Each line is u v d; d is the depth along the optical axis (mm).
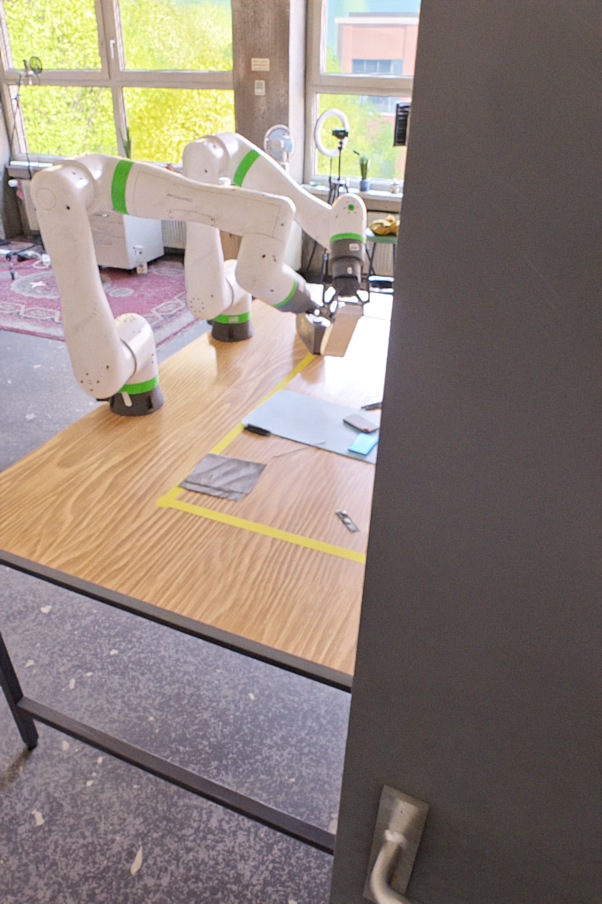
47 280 5385
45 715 1599
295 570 1200
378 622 457
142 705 1876
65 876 1467
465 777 498
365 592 448
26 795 1632
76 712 1849
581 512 341
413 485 384
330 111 4707
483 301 311
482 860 544
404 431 368
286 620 1092
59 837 1543
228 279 1986
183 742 1776
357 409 1747
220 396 1806
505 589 390
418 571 415
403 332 338
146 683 1943
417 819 546
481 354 324
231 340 2144
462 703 458
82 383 1467
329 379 1914
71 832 1555
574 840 475
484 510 369
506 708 439
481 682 438
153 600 1126
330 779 1691
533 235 285
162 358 4033
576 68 248
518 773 467
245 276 1380
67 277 1341
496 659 421
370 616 457
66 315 1389
